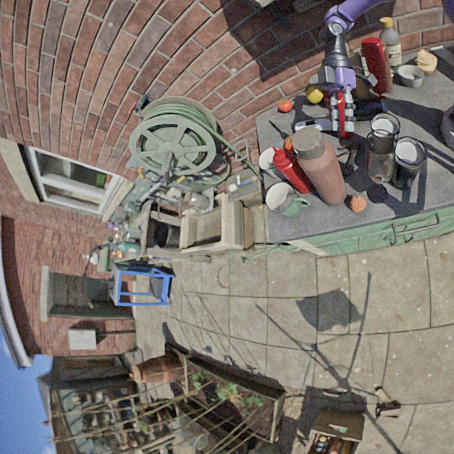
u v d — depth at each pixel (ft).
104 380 9.645
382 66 0.653
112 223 6.733
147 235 5.116
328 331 3.293
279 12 0.754
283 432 2.858
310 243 2.043
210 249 4.655
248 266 5.396
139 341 10.298
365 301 2.899
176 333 7.300
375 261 2.943
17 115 1.207
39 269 6.775
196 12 0.821
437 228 1.350
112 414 7.224
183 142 2.054
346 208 1.261
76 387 7.206
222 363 5.153
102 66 1.203
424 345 1.604
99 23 0.669
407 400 1.317
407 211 0.874
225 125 2.539
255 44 1.203
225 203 4.445
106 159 3.061
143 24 0.851
